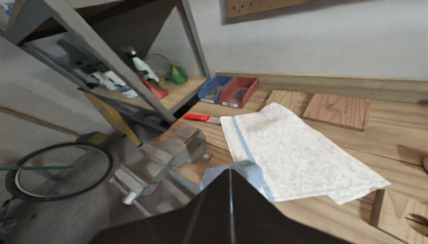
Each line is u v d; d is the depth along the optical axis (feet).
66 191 4.375
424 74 1.041
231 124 1.462
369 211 0.748
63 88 3.910
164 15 1.612
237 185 0.193
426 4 0.778
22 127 3.575
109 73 2.197
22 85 3.302
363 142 1.034
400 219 0.666
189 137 1.079
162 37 1.943
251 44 1.446
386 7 0.849
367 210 0.752
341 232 0.711
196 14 1.429
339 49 1.142
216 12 1.322
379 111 1.207
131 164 4.638
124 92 2.115
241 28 1.349
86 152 5.129
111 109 3.922
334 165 0.932
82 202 3.961
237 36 1.438
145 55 2.550
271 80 1.678
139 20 1.857
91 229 3.358
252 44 1.441
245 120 1.462
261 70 1.678
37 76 3.434
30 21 1.005
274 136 1.161
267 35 1.298
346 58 1.176
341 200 0.790
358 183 0.828
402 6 0.819
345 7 0.924
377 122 1.132
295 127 1.222
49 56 3.461
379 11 0.874
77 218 3.639
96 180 4.136
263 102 1.643
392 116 1.144
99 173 4.642
